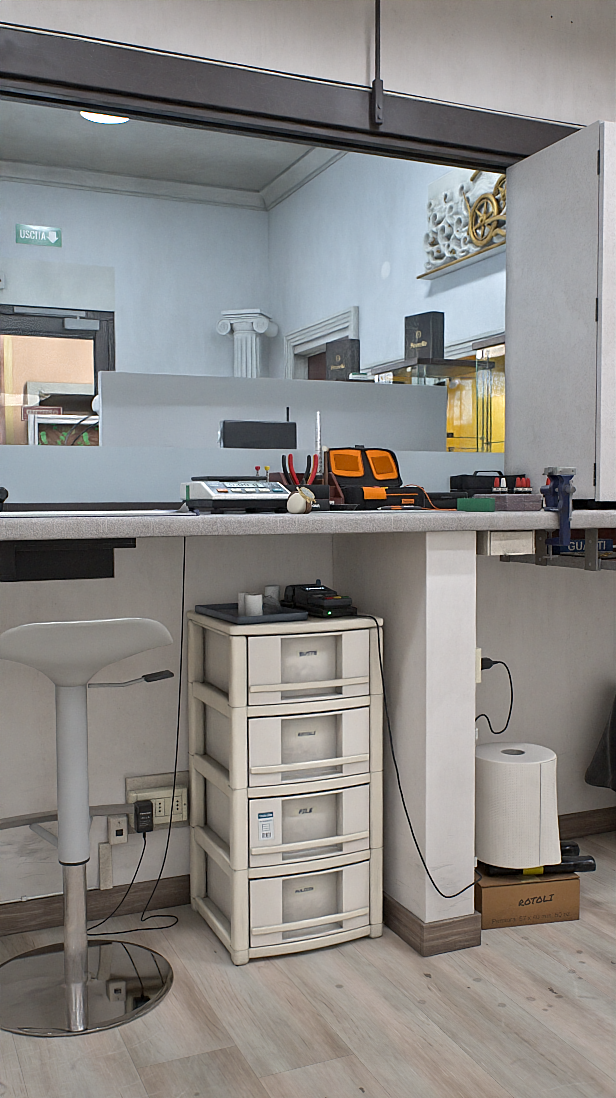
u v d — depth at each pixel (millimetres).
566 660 2997
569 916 2439
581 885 2663
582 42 2880
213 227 7072
